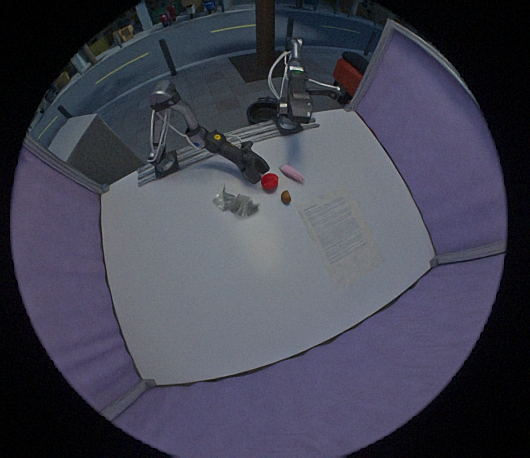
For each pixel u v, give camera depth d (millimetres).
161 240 714
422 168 643
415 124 578
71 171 526
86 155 794
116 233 722
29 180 282
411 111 558
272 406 330
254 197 763
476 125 254
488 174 278
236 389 469
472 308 229
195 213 746
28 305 180
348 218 736
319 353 533
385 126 769
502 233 238
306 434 195
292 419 257
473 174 360
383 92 660
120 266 680
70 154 659
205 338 608
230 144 636
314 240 712
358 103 854
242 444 198
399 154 762
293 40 518
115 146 1023
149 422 260
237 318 632
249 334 615
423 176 657
